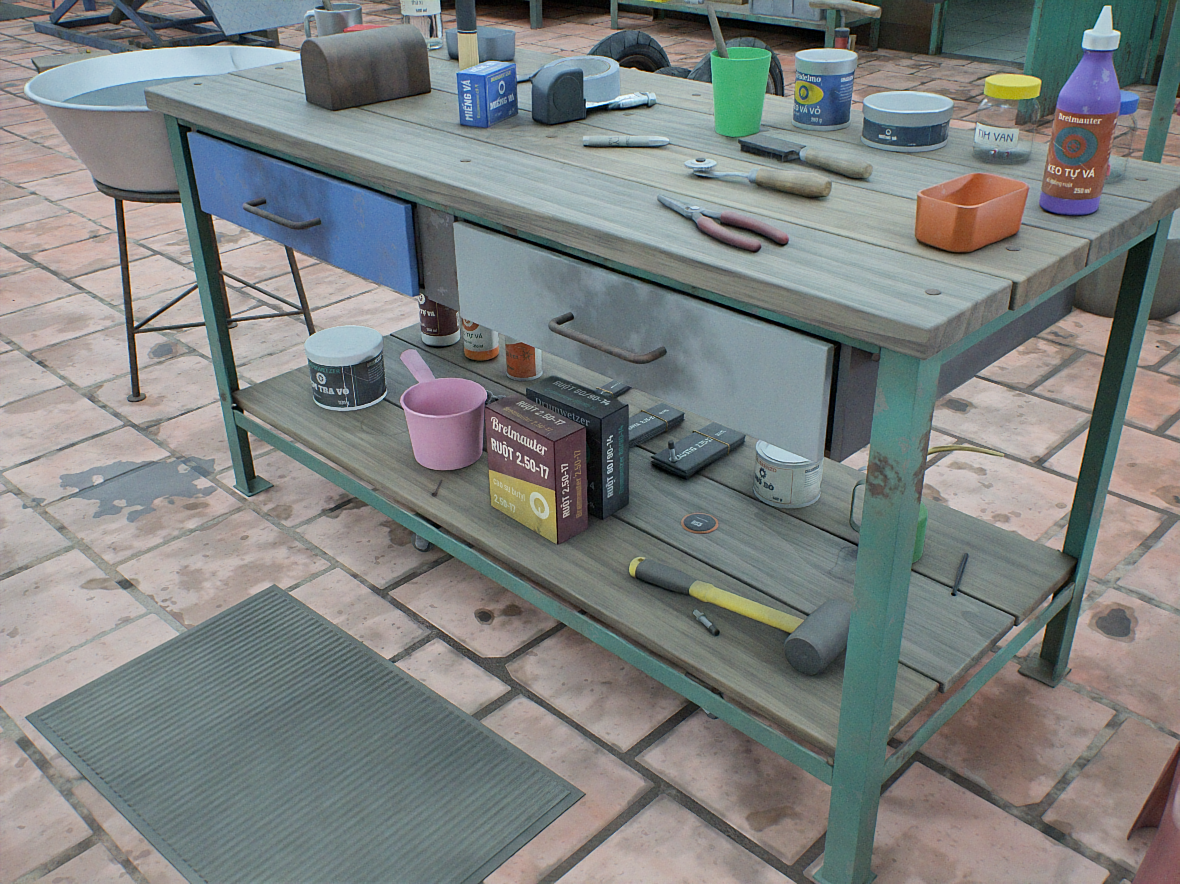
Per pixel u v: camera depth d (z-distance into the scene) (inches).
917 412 42.49
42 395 101.98
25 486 88.76
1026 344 106.75
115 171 90.16
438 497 71.21
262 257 130.70
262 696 67.46
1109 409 60.35
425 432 72.40
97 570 79.05
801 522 67.96
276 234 68.99
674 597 62.03
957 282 43.11
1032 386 99.67
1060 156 48.20
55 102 86.14
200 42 236.94
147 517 84.63
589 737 64.36
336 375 79.98
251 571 78.55
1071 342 106.88
